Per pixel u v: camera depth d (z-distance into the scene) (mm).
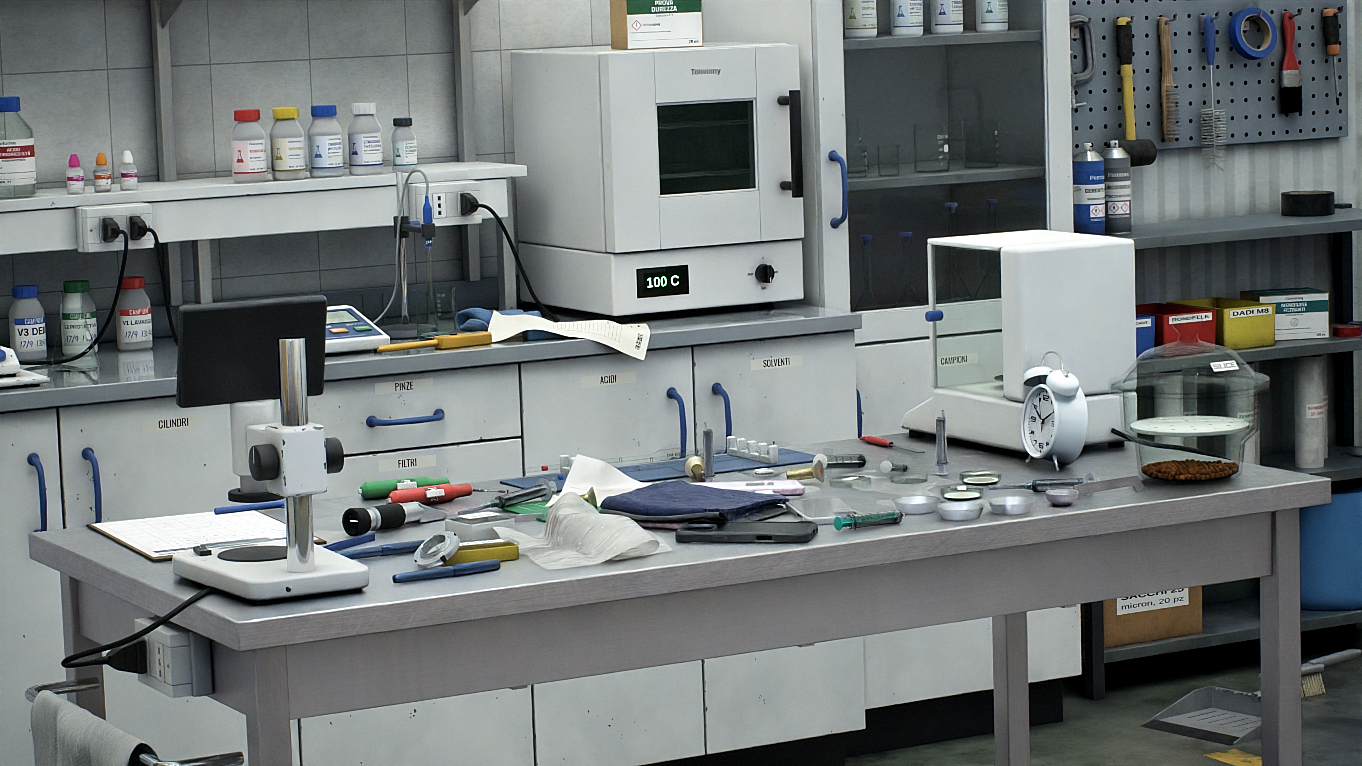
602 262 6247
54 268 6172
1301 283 7588
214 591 3948
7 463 5545
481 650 3968
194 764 3906
